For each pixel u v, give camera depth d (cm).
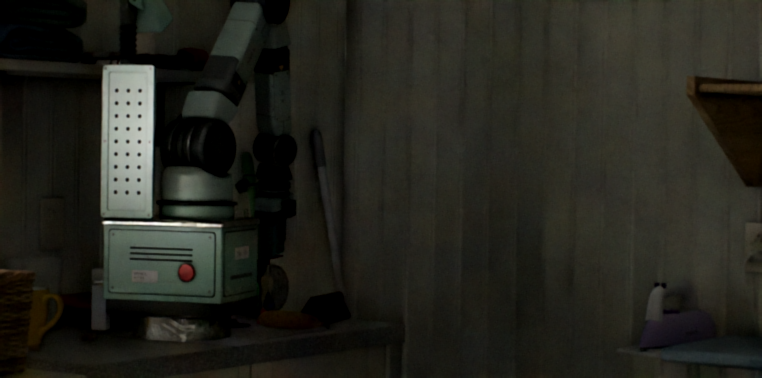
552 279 456.3
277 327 389.9
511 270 462.9
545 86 456.8
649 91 440.6
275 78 389.3
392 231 483.4
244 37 375.7
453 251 472.7
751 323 426.4
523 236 460.8
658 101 439.3
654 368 440.7
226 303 361.2
